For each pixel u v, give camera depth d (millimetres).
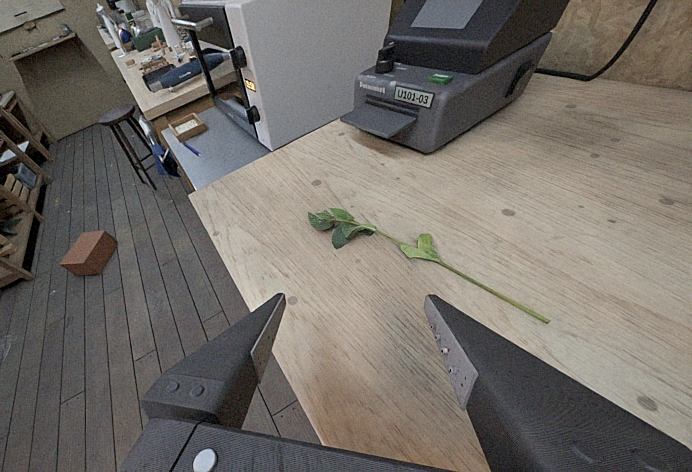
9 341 1572
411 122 306
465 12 267
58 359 1406
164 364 1242
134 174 2539
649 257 200
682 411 148
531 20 263
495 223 249
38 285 1837
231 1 429
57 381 1324
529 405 66
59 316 1601
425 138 312
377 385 191
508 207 256
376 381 192
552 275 208
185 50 1266
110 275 1721
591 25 330
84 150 3273
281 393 1045
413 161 330
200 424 68
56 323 1572
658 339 169
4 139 2491
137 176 2499
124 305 1530
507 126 328
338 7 452
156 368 1239
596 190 245
